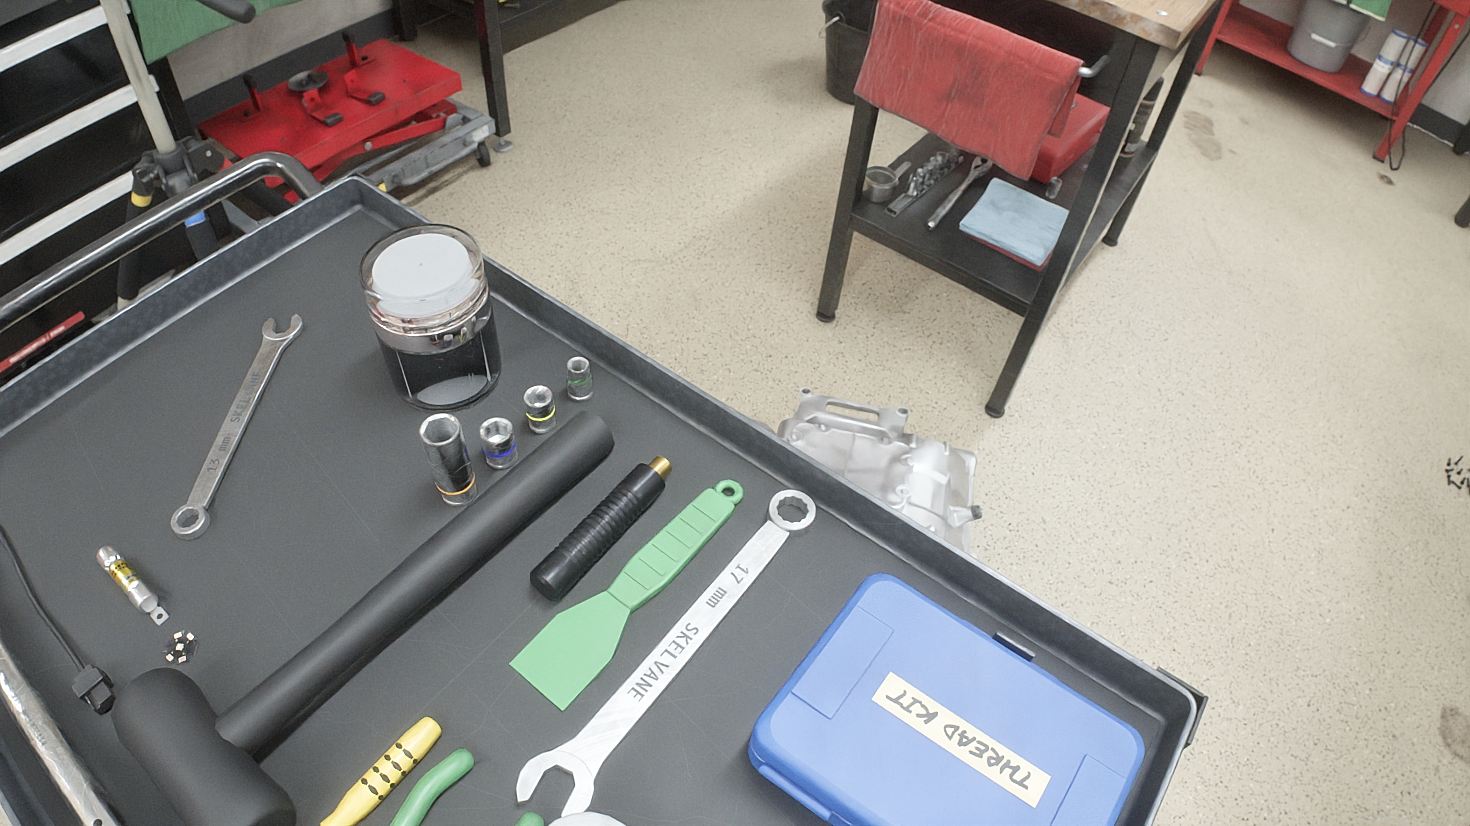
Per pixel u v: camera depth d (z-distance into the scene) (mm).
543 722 416
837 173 2236
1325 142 2706
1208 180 2413
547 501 494
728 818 391
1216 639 1383
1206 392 1794
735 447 543
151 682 362
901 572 491
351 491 498
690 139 2295
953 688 401
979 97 1204
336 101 1844
